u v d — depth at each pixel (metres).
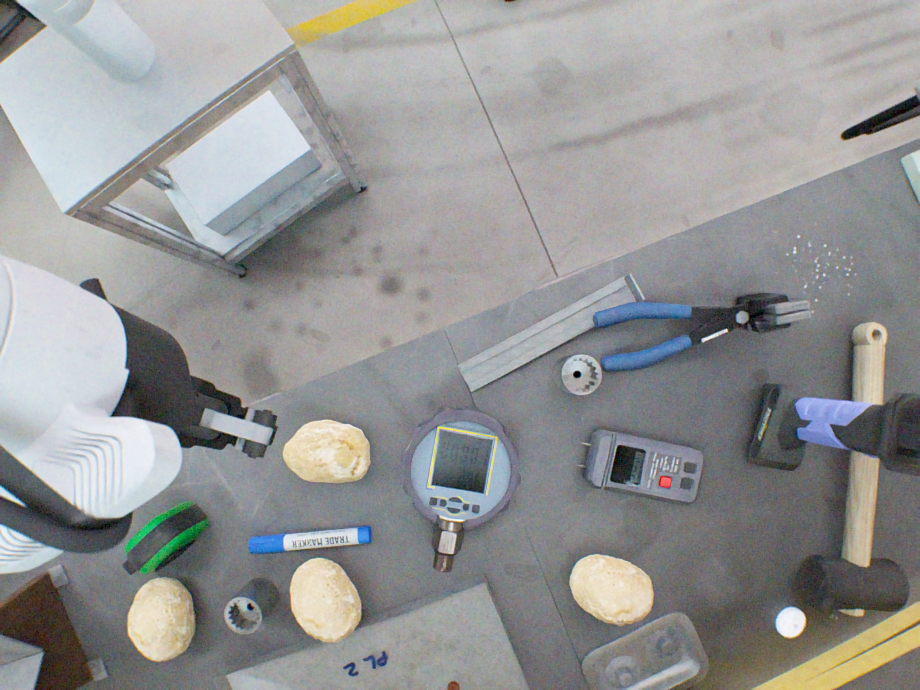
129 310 1.393
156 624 0.462
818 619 0.511
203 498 0.525
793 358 0.520
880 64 1.386
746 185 1.379
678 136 1.387
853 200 0.525
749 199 1.378
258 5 0.738
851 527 0.484
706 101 1.389
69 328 0.168
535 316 0.526
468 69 1.401
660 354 0.497
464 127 1.396
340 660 0.516
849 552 0.481
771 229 0.525
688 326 0.523
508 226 1.385
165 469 0.169
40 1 0.545
